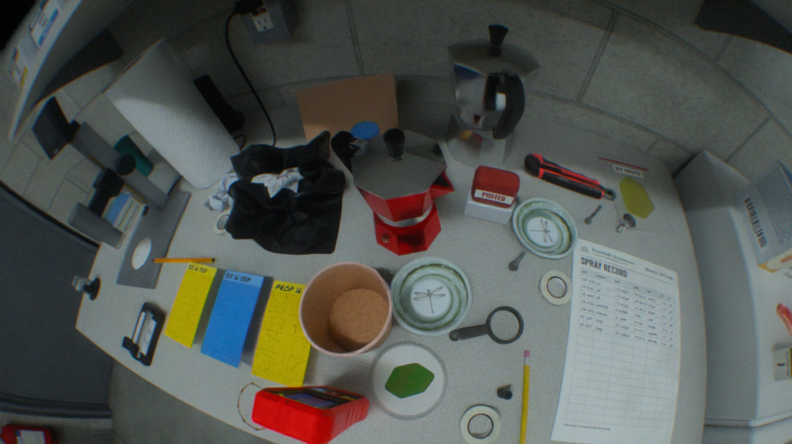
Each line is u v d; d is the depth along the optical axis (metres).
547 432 0.281
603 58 0.267
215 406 0.301
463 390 0.301
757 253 0.231
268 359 0.295
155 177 0.451
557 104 0.387
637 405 0.278
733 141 0.258
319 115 0.364
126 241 0.400
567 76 0.325
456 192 0.376
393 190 0.230
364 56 0.360
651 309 0.313
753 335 0.212
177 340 0.306
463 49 0.235
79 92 0.230
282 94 0.442
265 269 0.355
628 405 0.279
